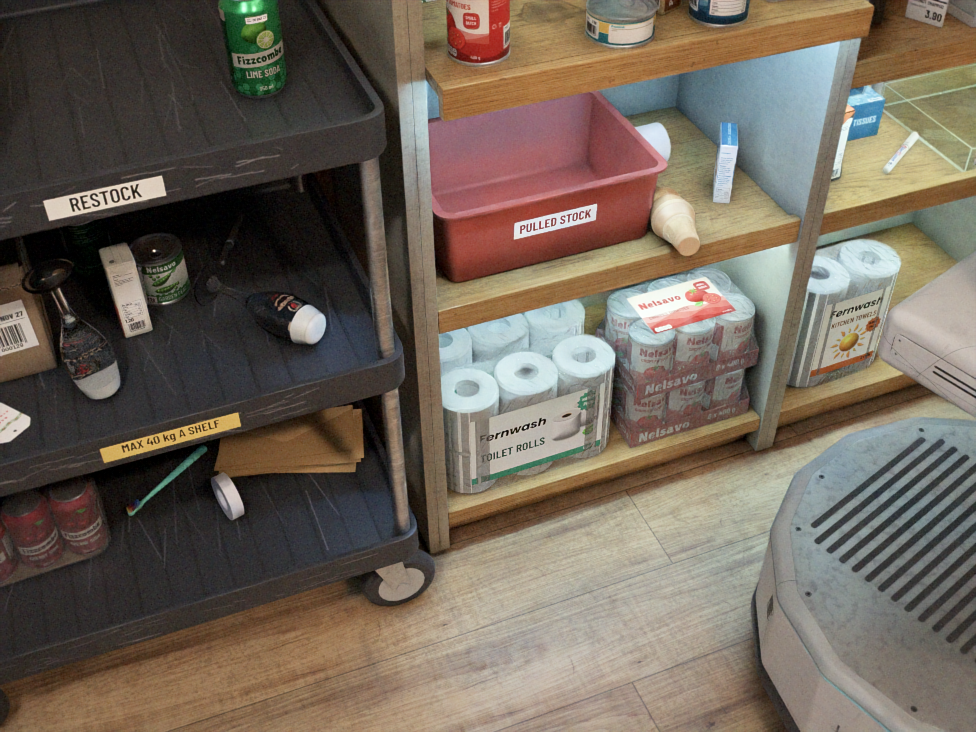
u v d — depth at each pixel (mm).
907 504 1664
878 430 1782
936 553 1596
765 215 1785
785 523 1643
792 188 1759
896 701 1421
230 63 1283
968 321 1268
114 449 1374
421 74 1348
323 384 1435
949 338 1248
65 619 1611
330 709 1718
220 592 1615
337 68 1358
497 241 1632
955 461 1728
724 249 1733
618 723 1695
